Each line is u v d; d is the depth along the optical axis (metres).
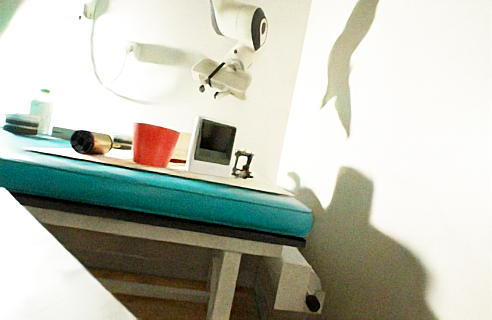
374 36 0.472
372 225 0.370
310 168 0.676
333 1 0.757
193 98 1.001
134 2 0.960
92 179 0.305
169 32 0.980
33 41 0.925
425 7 0.347
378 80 0.429
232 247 0.371
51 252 0.143
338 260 0.445
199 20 0.991
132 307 0.795
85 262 0.974
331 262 0.468
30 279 0.116
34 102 0.731
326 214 0.527
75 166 0.320
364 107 0.458
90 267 0.975
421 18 0.351
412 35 0.363
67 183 0.299
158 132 0.421
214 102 1.012
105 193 0.304
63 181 0.298
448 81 0.285
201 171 0.480
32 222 0.178
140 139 0.420
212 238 0.367
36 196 0.317
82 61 0.947
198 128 0.476
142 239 1.002
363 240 0.385
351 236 0.419
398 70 0.380
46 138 0.646
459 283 0.230
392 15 0.425
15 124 0.588
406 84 0.356
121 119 0.973
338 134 0.545
